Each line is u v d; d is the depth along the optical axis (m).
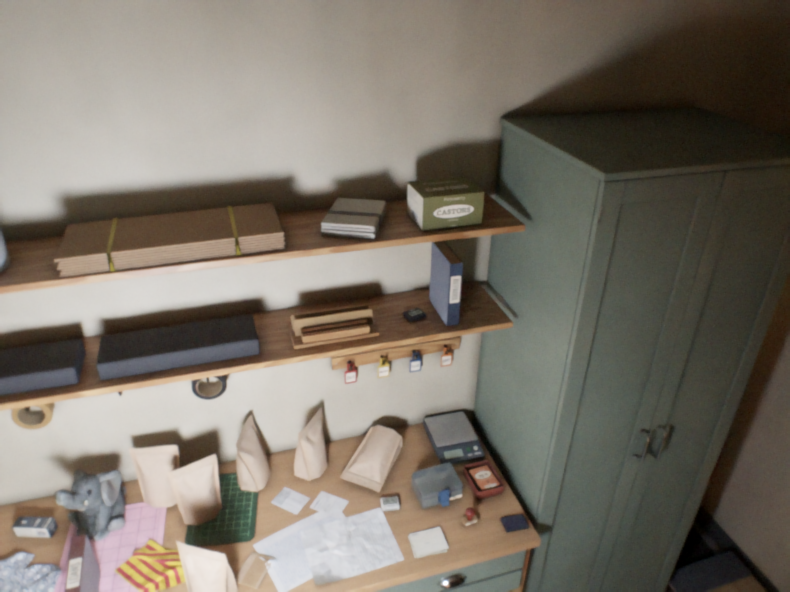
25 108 1.449
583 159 1.466
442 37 1.668
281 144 1.681
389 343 1.780
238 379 2.020
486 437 2.334
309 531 1.918
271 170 1.708
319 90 1.640
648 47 1.870
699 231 1.564
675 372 1.821
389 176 1.825
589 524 2.107
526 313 1.867
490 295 2.112
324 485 2.087
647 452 1.983
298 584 1.754
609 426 1.865
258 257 1.523
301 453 2.068
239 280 1.845
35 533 1.865
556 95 1.857
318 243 1.590
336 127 1.704
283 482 2.096
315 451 2.066
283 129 1.662
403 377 2.232
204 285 1.819
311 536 1.901
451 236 1.663
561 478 1.910
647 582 2.461
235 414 2.087
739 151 1.557
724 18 1.898
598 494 2.031
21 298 1.671
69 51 1.419
